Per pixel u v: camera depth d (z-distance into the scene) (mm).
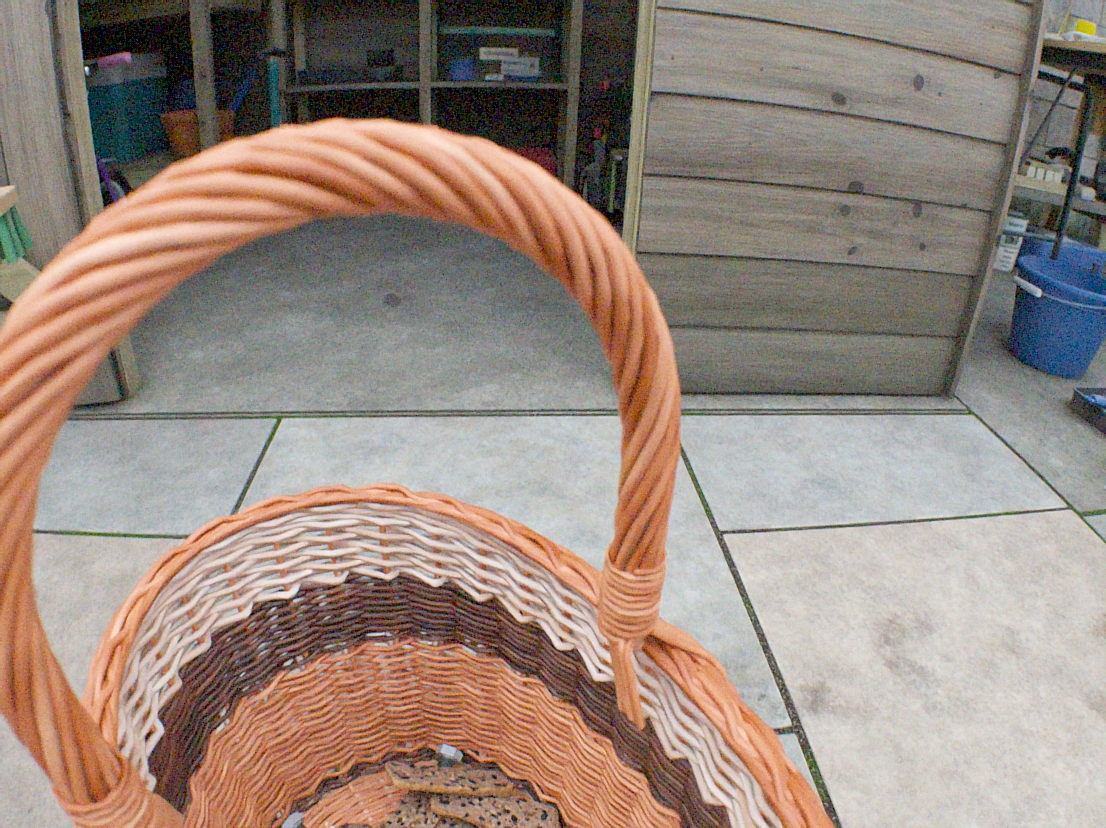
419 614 460
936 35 852
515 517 853
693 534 837
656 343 218
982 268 1049
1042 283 1283
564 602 375
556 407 1091
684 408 1110
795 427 1082
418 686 493
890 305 1085
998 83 892
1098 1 2341
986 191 987
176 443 956
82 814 160
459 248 1855
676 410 236
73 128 820
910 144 941
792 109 912
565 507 875
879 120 926
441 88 2421
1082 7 2362
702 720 297
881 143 939
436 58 2321
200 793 361
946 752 552
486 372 1188
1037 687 610
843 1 826
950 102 907
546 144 2571
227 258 1759
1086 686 604
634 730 364
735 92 891
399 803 480
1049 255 2090
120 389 1039
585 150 2596
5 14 682
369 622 456
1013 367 1369
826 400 1158
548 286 1599
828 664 655
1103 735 545
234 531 369
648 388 225
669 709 325
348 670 468
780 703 613
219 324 1346
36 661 140
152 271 123
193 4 1523
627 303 201
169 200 123
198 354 1217
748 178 959
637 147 956
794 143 934
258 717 423
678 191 963
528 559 384
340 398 1087
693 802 330
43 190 824
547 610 401
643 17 858
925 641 678
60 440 943
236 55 2258
